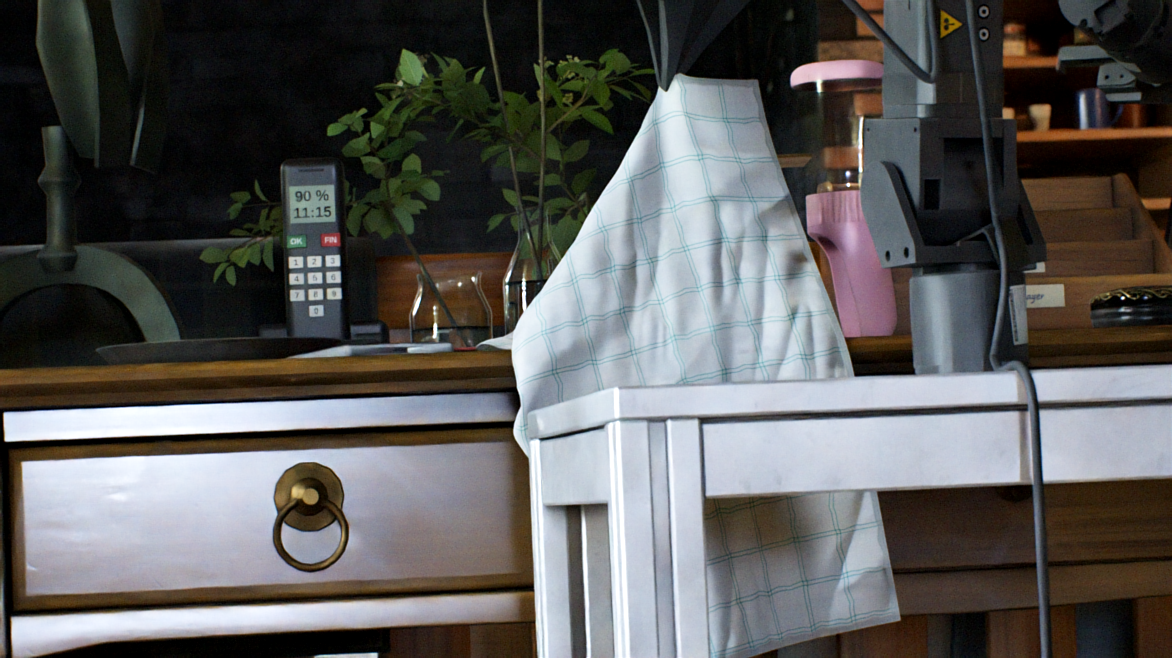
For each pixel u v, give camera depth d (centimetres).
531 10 771.3
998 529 206.8
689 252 202.9
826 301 203.7
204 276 281.1
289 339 221.3
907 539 206.0
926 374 155.0
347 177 763.4
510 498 202.9
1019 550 206.9
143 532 199.9
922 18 172.5
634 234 202.3
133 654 279.6
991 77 173.9
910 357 203.1
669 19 202.3
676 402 153.2
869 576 201.4
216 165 760.1
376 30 766.3
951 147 174.1
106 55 238.0
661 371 198.8
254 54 762.8
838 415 161.8
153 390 197.4
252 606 200.5
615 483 153.6
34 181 754.2
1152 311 224.3
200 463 200.6
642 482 152.7
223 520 200.5
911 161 172.6
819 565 200.8
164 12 760.1
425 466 202.4
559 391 196.4
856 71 239.9
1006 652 295.2
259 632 200.4
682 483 153.0
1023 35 752.5
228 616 200.2
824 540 201.0
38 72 755.5
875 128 176.0
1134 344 204.8
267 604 200.7
